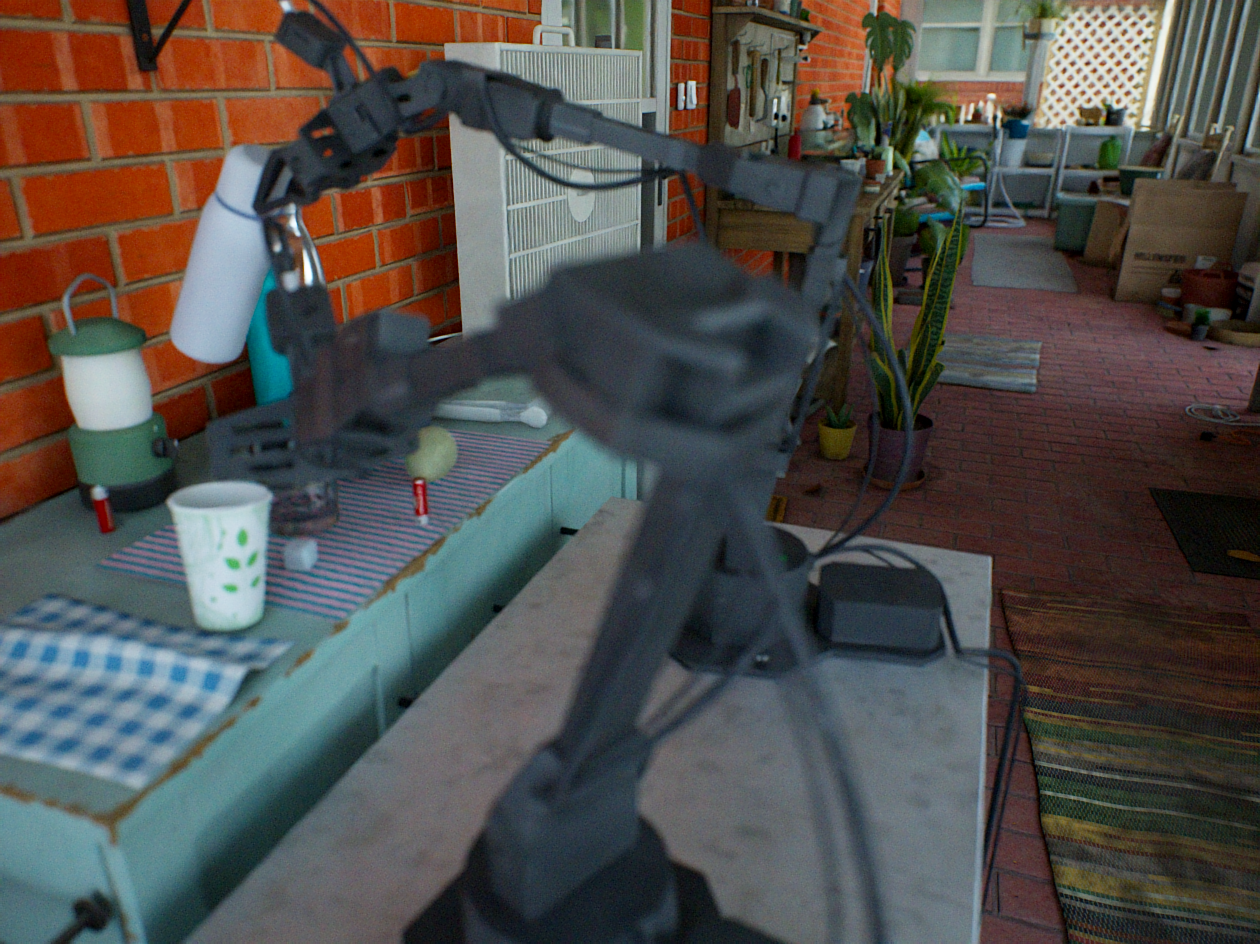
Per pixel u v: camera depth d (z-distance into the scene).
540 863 0.511
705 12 3.180
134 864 0.633
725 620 0.899
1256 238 5.654
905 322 5.433
